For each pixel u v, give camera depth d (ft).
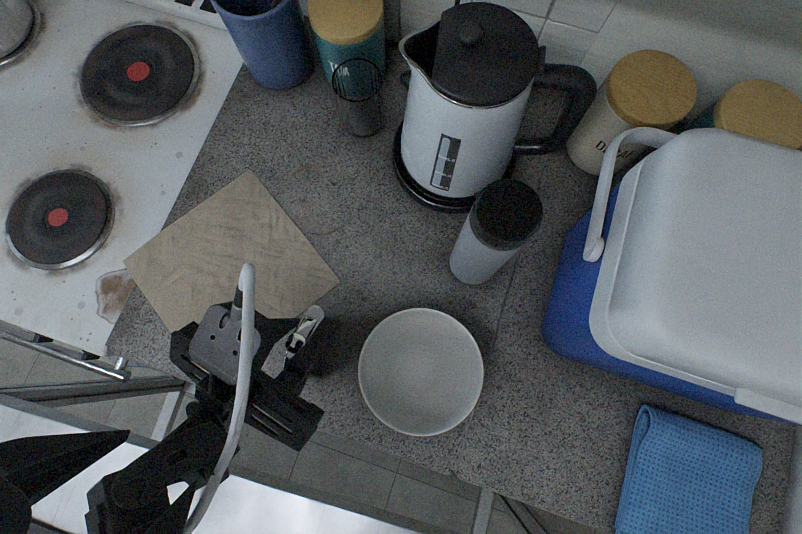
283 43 1.832
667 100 1.571
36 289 1.950
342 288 1.884
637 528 1.603
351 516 1.996
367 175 2.006
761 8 1.466
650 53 1.617
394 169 1.990
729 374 1.038
